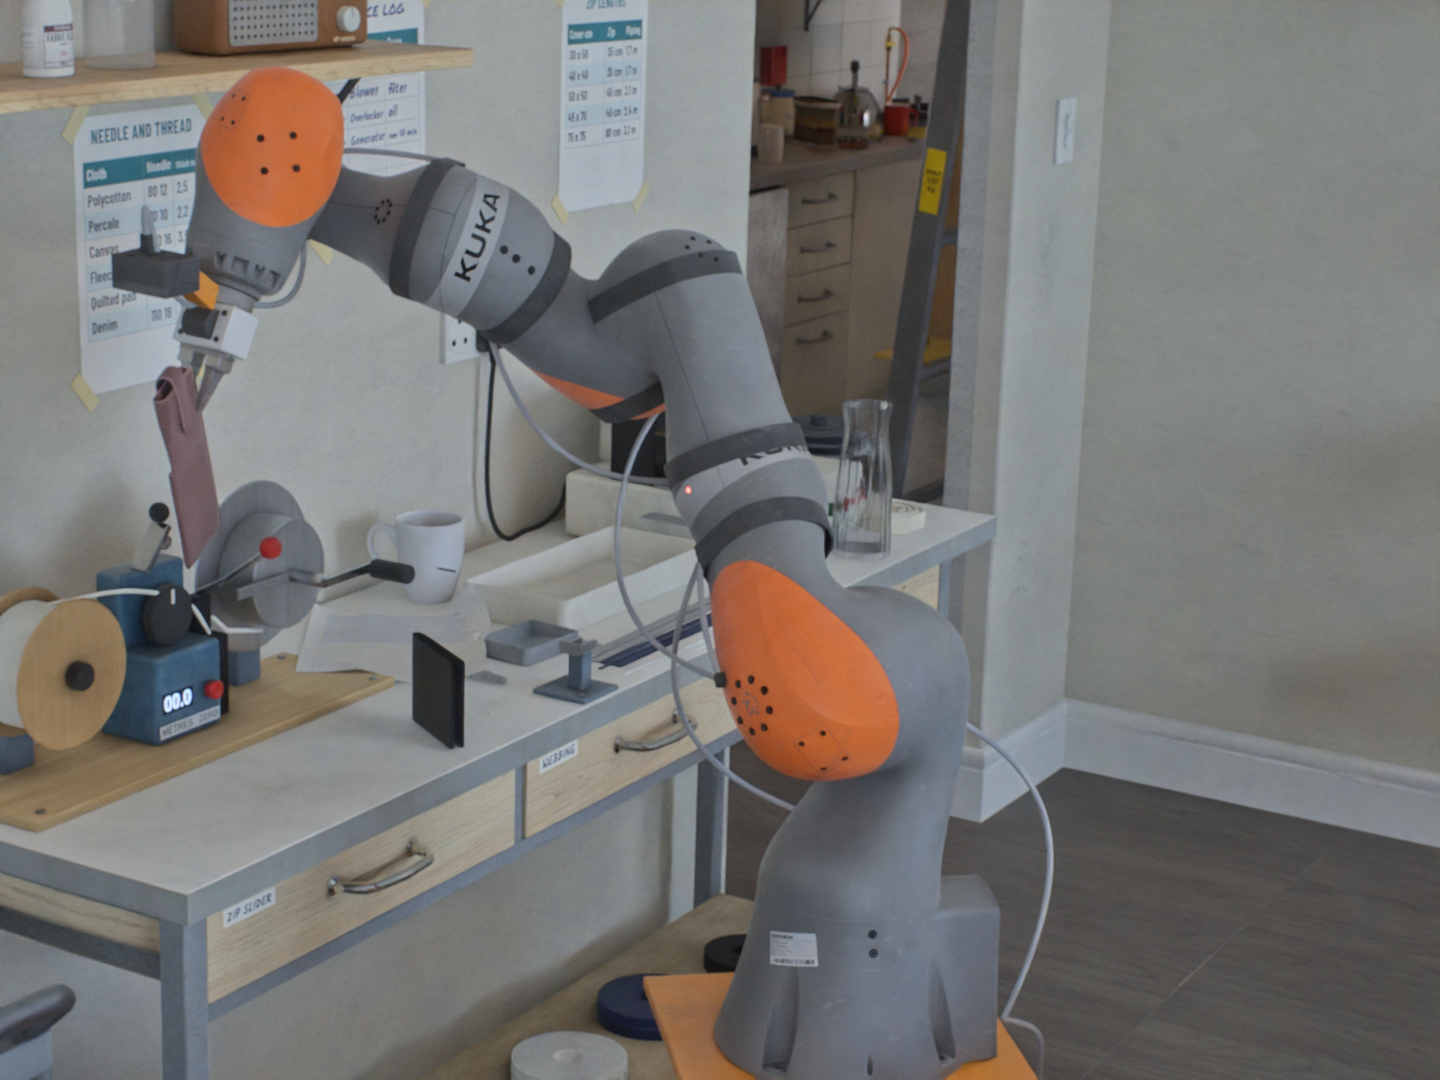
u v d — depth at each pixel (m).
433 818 2.824
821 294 7.949
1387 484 5.065
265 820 2.601
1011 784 5.296
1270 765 5.286
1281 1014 4.393
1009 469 5.083
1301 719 5.250
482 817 2.904
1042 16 4.886
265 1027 3.366
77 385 2.896
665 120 3.837
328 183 2.518
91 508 2.947
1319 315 5.064
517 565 3.361
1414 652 5.106
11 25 2.734
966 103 4.914
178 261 2.410
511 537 3.610
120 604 2.741
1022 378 5.068
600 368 2.617
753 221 7.453
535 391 3.661
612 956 4.085
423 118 3.346
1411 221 4.939
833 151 7.994
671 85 3.836
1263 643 5.258
